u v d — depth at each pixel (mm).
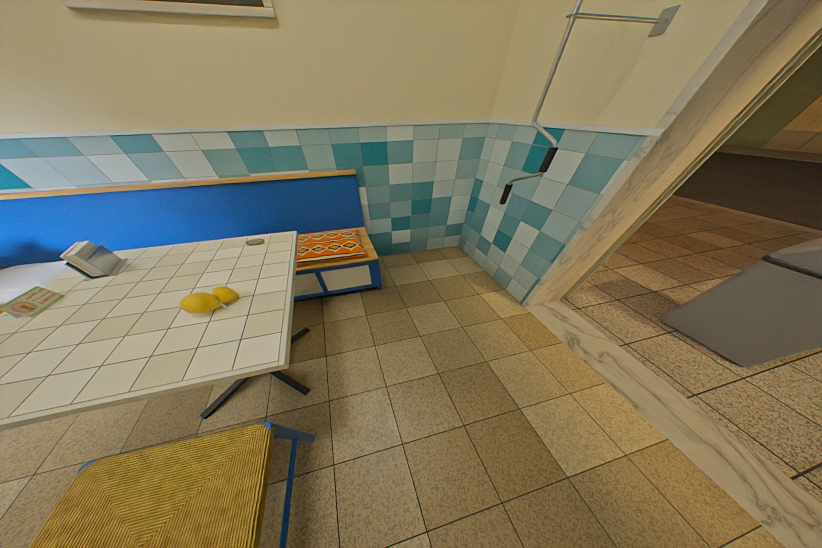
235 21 846
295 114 1094
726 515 711
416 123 1245
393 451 855
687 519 705
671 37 620
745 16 511
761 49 559
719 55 555
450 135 1341
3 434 917
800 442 860
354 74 1036
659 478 783
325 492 766
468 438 884
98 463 533
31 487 787
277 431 625
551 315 1391
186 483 506
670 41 624
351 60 999
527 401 991
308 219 1499
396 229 1779
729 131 755
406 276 1729
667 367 1109
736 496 745
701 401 982
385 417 948
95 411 983
